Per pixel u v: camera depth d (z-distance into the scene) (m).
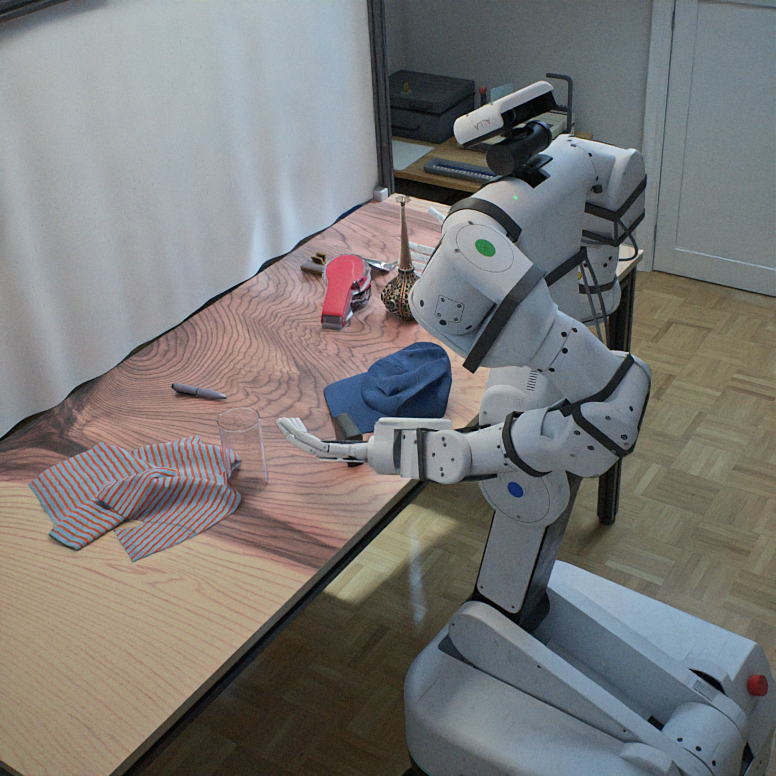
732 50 3.610
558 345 1.466
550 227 1.634
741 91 3.659
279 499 1.906
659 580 2.820
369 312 2.419
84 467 1.984
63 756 1.484
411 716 2.068
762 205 3.812
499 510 1.857
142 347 2.531
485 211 1.532
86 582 1.761
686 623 2.187
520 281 1.447
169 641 1.646
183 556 1.799
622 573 2.849
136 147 2.186
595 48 3.850
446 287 1.466
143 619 1.687
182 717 1.588
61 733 1.516
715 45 3.632
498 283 1.432
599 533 2.979
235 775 2.402
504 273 1.448
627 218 1.824
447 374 2.074
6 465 2.029
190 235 2.390
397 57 4.232
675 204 3.978
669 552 2.903
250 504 1.899
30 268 2.045
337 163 2.764
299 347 2.314
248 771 2.409
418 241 2.690
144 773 2.419
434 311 1.500
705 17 3.605
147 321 2.349
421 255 2.492
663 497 3.087
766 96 3.623
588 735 1.979
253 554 1.794
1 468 2.022
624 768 1.918
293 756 2.435
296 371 2.239
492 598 2.065
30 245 2.036
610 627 2.094
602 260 1.894
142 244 2.273
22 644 1.657
